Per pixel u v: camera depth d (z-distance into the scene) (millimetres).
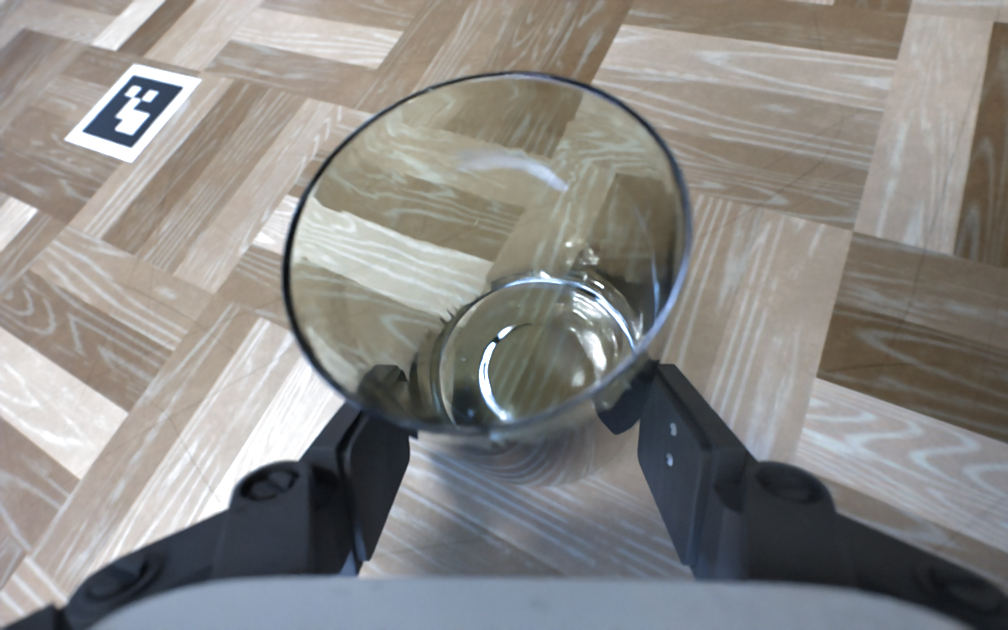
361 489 86
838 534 60
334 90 221
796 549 57
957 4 172
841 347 132
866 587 60
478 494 134
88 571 148
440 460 141
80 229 215
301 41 242
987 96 155
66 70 276
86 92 262
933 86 160
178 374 172
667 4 201
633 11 203
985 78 157
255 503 68
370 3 244
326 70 228
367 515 89
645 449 113
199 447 158
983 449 116
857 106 163
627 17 203
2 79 286
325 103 218
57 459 167
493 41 213
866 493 117
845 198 150
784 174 157
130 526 151
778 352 134
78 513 157
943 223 140
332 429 84
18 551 155
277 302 176
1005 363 122
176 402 167
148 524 150
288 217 193
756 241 150
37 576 150
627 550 122
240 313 178
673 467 92
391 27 232
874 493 117
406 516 136
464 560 128
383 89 214
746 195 157
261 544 60
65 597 146
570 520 127
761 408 129
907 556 62
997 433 117
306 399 157
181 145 226
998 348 124
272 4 262
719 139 168
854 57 171
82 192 226
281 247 187
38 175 239
